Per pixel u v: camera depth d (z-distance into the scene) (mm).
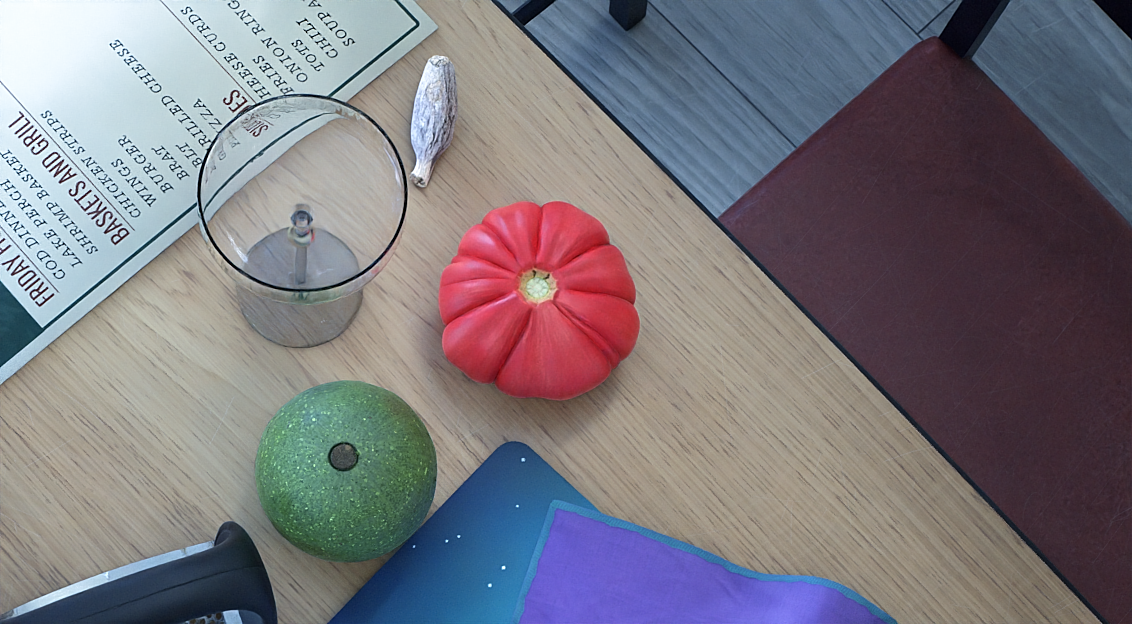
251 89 1665
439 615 1608
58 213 1652
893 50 2460
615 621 1605
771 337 1639
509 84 1667
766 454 1627
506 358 1588
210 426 1632
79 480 1627
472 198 1655
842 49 2461
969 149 1952
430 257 1649
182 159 1657
